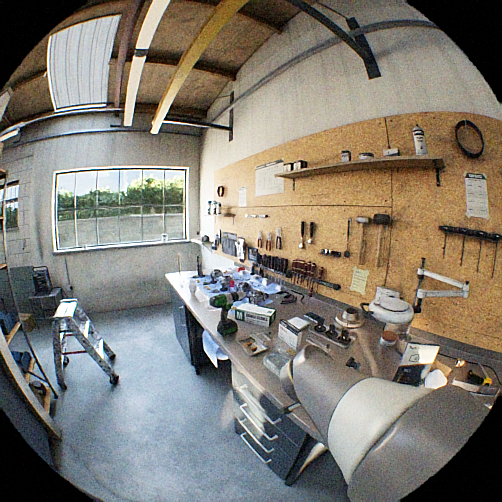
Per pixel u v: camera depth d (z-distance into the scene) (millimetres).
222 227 2759
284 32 1346
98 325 2438
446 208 678
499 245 392
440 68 394
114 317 2758
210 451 950
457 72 281
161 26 1125
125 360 1844
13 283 1793
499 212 374
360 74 924
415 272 865
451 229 644
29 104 1087
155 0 376
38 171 1912
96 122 2338
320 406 136
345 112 1125
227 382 1725
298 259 1642
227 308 1063
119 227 3005
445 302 697
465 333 554
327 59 1093
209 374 1826
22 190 1770
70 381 1241
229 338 1027
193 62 904
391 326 998
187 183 3459
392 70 714
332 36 953
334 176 1273
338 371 172
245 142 2192
